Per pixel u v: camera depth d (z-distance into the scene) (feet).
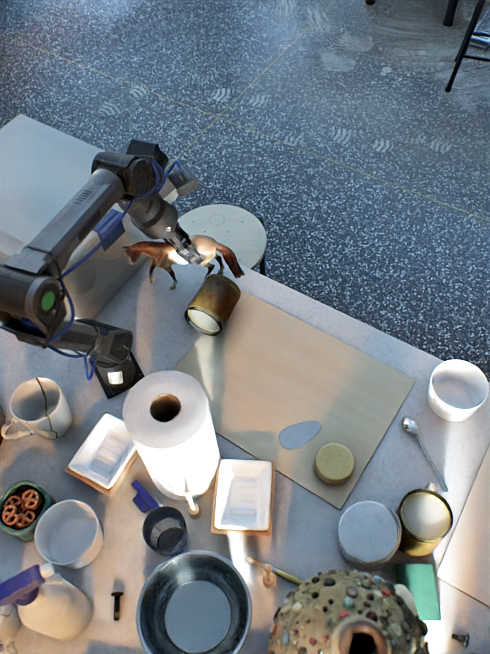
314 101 9.328
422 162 8.460
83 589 3.117
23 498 3.224
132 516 3.316
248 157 8.681
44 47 10.498
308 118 9.107
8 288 2.495
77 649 2.963
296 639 2.300
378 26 10.394
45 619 2.608
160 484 3.214
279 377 3.743
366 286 7.298
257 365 3.798
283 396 3.668
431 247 7.593
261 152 8.728
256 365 3.798
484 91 9.276
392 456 3.440
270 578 2.992
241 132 8.996
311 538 3.207
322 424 3.554
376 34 10.262
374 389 3.667
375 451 3.461
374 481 3.364
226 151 8.775
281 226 7.906
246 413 3.616
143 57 10.194
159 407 2.956
